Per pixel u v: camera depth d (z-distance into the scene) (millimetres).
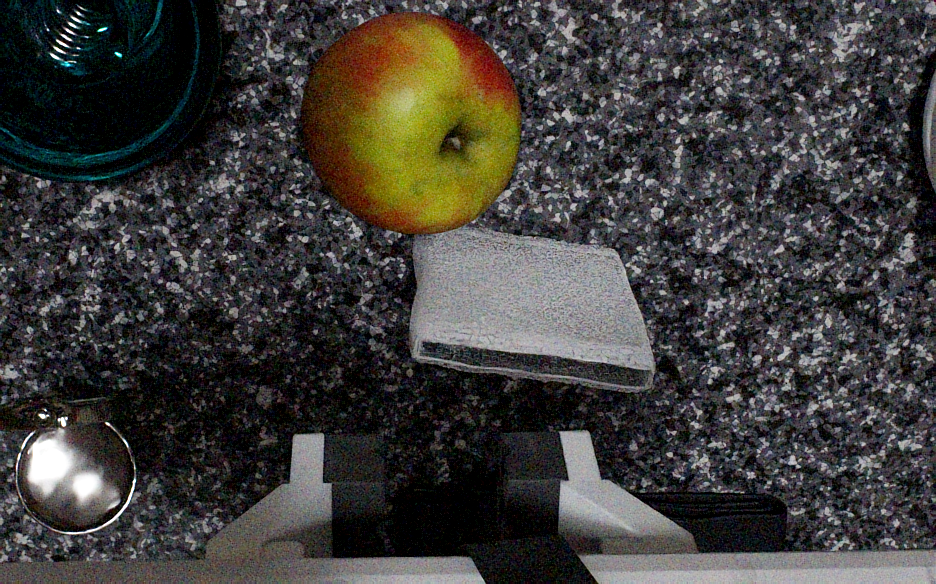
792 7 574
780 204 606
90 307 611
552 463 251
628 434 646
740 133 593
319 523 244
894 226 613
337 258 607
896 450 655
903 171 603
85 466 629
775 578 210
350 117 518
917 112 593
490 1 568
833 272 620
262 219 599
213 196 594
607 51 577
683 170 599
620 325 551
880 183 605
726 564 213
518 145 549
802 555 216
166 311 613
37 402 564
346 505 247
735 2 572
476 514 634
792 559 215
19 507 647
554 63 578
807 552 217
